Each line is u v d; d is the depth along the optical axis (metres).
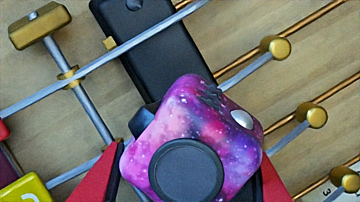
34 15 0.289
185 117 0.215
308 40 0.365
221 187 0.214
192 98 0.217
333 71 0.370
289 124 0.369
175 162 0.214
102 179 0.222
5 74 0.337
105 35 0.340
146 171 0.221
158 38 0.312
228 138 0.216
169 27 0.312
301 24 0.334
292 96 0.367
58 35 0.340
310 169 0.374
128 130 0.352
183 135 0.216
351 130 0.376
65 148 0.347
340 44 0.369
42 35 0.285
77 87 0.296
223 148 0.216
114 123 0.350
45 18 0.284
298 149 0.372
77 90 0.297
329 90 0.342
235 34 0.357
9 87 0.338
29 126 0.342
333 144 0.375
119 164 0.225
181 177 0.215
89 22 0.342
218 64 0.357
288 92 0.366
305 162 0.373
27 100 0.295
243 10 0.356
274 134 0.368
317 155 0.374
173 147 0.212
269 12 0.359
